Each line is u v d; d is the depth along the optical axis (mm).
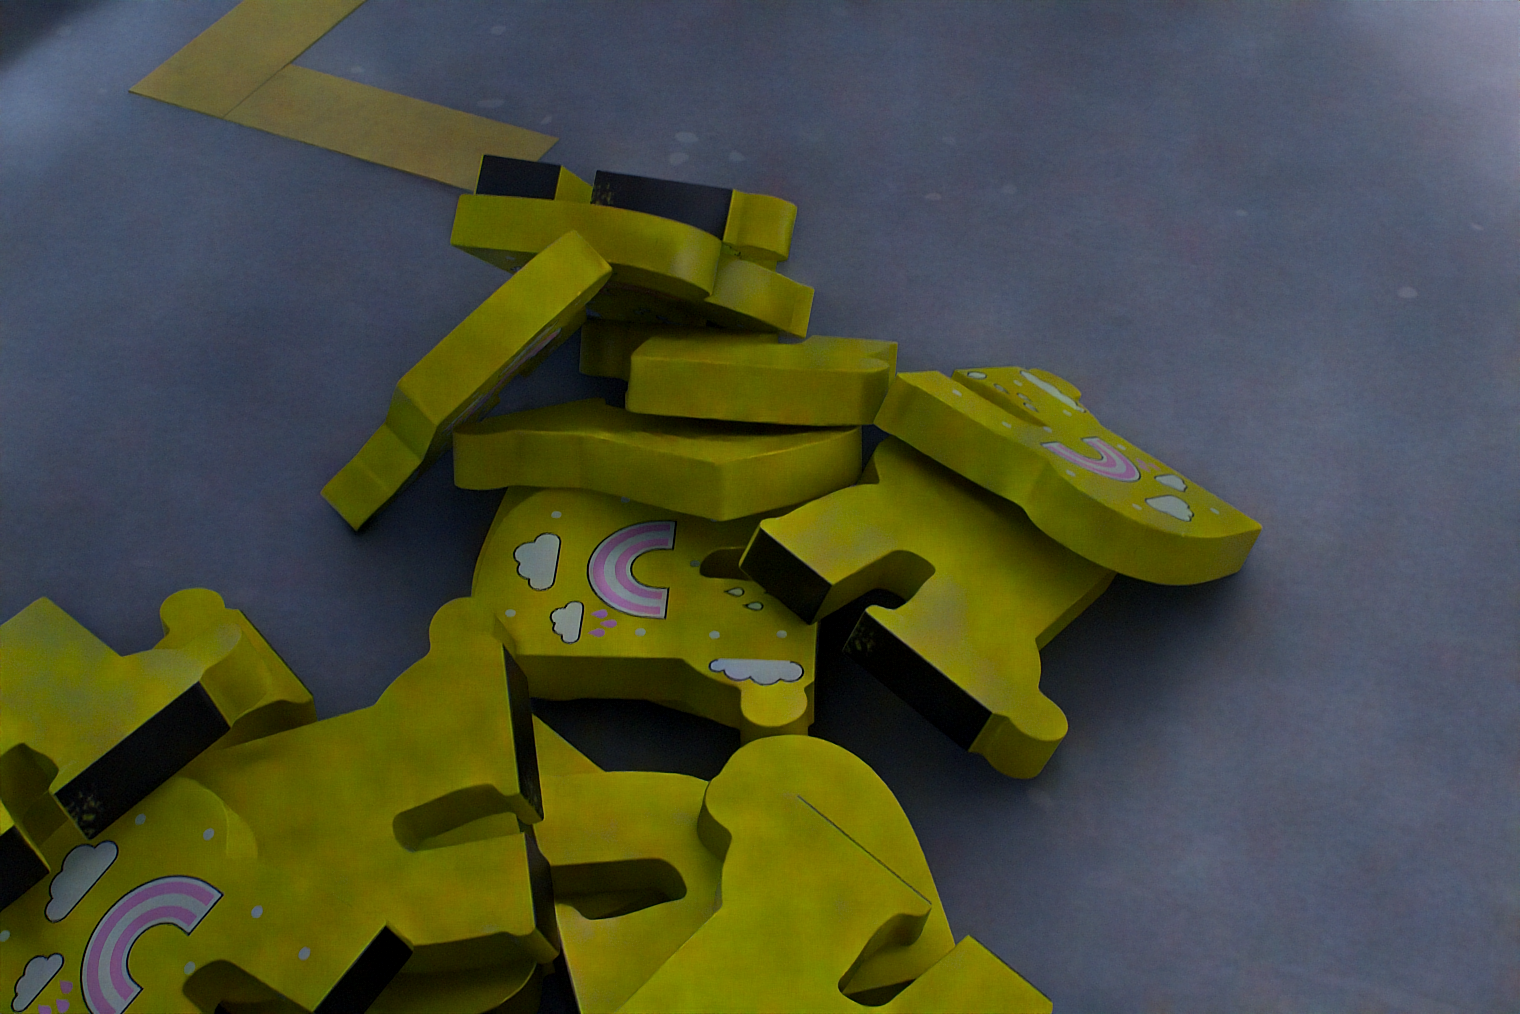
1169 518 758
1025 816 729
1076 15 1062
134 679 681
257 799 681
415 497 835
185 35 1056
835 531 745
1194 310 908
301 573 808
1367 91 1016
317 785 678
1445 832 723
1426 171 973
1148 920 700
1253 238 941
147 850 661
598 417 800
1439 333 897
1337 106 1008
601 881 680
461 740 673
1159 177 972
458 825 678
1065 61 1035
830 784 694
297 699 742
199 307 914
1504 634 783
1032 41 1047
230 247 942
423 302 916
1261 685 767
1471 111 1005
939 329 901
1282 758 745
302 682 747
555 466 781
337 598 799
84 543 820
